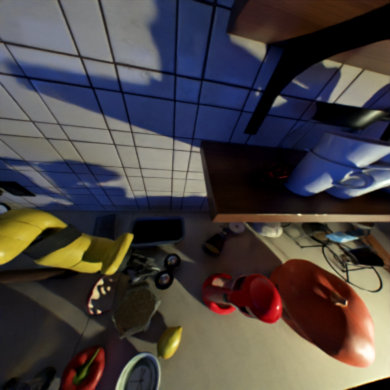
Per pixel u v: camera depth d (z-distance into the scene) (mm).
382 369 376
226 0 196
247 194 205
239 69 261
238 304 248
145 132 354
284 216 187
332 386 341
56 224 236
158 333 370
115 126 335
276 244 655
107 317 381
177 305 423
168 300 429
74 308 385
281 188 234
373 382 791
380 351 405
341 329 309
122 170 461
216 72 263
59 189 520
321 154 175
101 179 490
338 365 371
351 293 378
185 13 202
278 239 680
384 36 128
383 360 391
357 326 319
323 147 172
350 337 300
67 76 252
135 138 366
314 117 274
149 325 372
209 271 515
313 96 311
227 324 404
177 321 394
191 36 222
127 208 682
